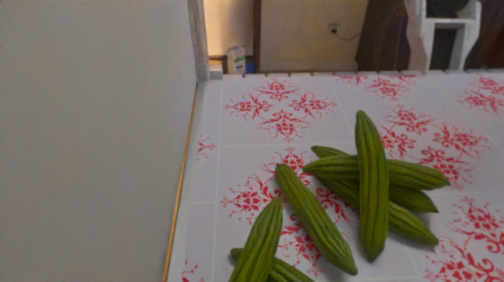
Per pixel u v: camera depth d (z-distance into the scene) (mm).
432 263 387
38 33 153
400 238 415
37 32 152
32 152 146
